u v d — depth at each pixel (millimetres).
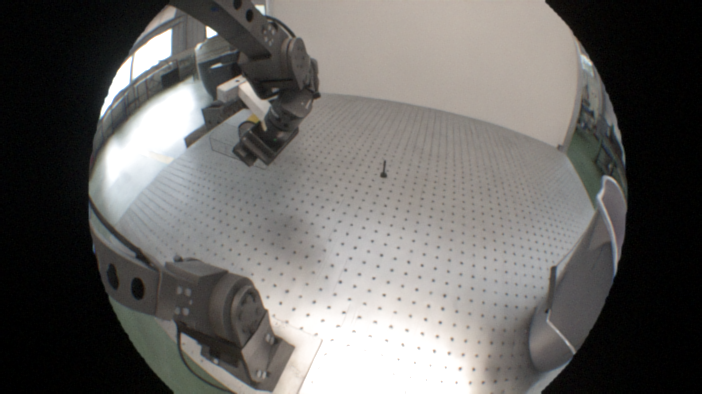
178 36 6070
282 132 348
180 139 2440
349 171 604
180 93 4746
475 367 249
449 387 231
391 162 638
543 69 625
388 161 641
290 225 466
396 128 797
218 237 432
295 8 815
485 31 651
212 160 649
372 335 307
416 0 666
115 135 3570
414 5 686
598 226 137
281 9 828
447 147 713
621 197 148
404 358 277
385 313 335
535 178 612
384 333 310
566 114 686
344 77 1007
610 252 95
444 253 419
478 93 845
